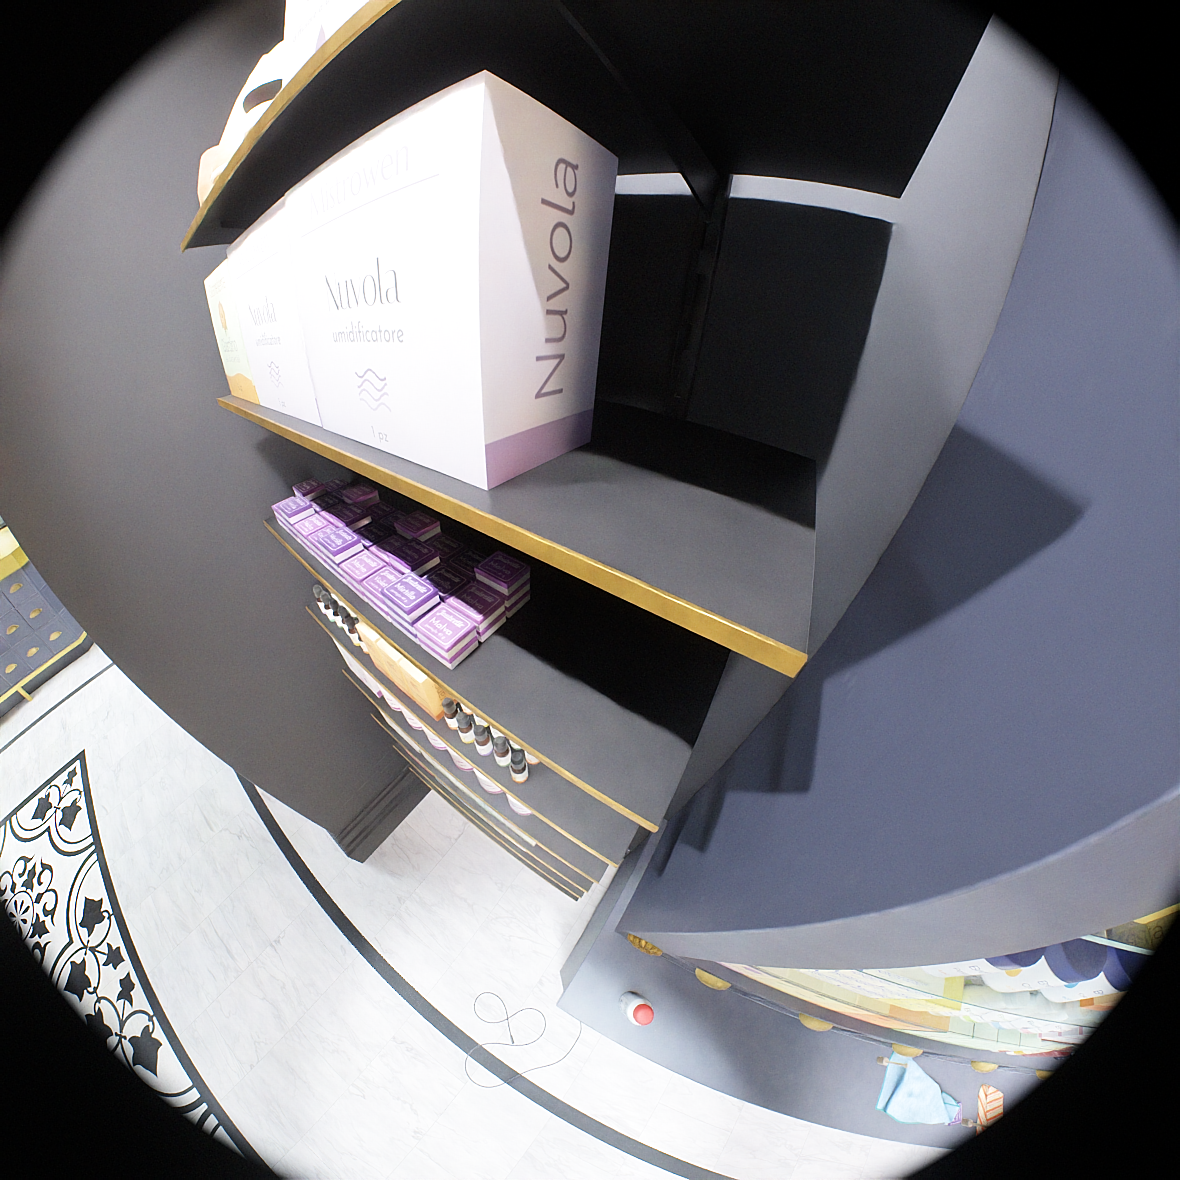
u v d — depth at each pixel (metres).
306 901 1.088
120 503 0.378
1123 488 0.071
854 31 0.054
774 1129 0.529
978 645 0.146
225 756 0.678
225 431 0.509
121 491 0.374
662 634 0.465
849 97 0.094
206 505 0.523
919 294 0.214
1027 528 0.130
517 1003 0.951
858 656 0.306
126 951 0.579
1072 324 0.100
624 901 0.786
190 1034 0.473
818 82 0.092
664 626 0.477
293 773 0.896
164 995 0.536
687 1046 0.503
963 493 0.207
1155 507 0.055
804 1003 0.445
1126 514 0.069
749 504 0.223
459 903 1.232
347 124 0.145
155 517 0.441
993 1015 0.196
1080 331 0.095
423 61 0.099
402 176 0.122
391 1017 0.823
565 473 0.232
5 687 0.971
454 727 0.562
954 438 0.239
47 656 1.301
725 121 0.150
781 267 0.265
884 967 0.149
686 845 0.594
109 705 1.437
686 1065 0.467
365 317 0.185
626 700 0.383
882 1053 0.407
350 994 0.851
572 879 0.764
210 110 0.211
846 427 0.308
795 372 0.309
